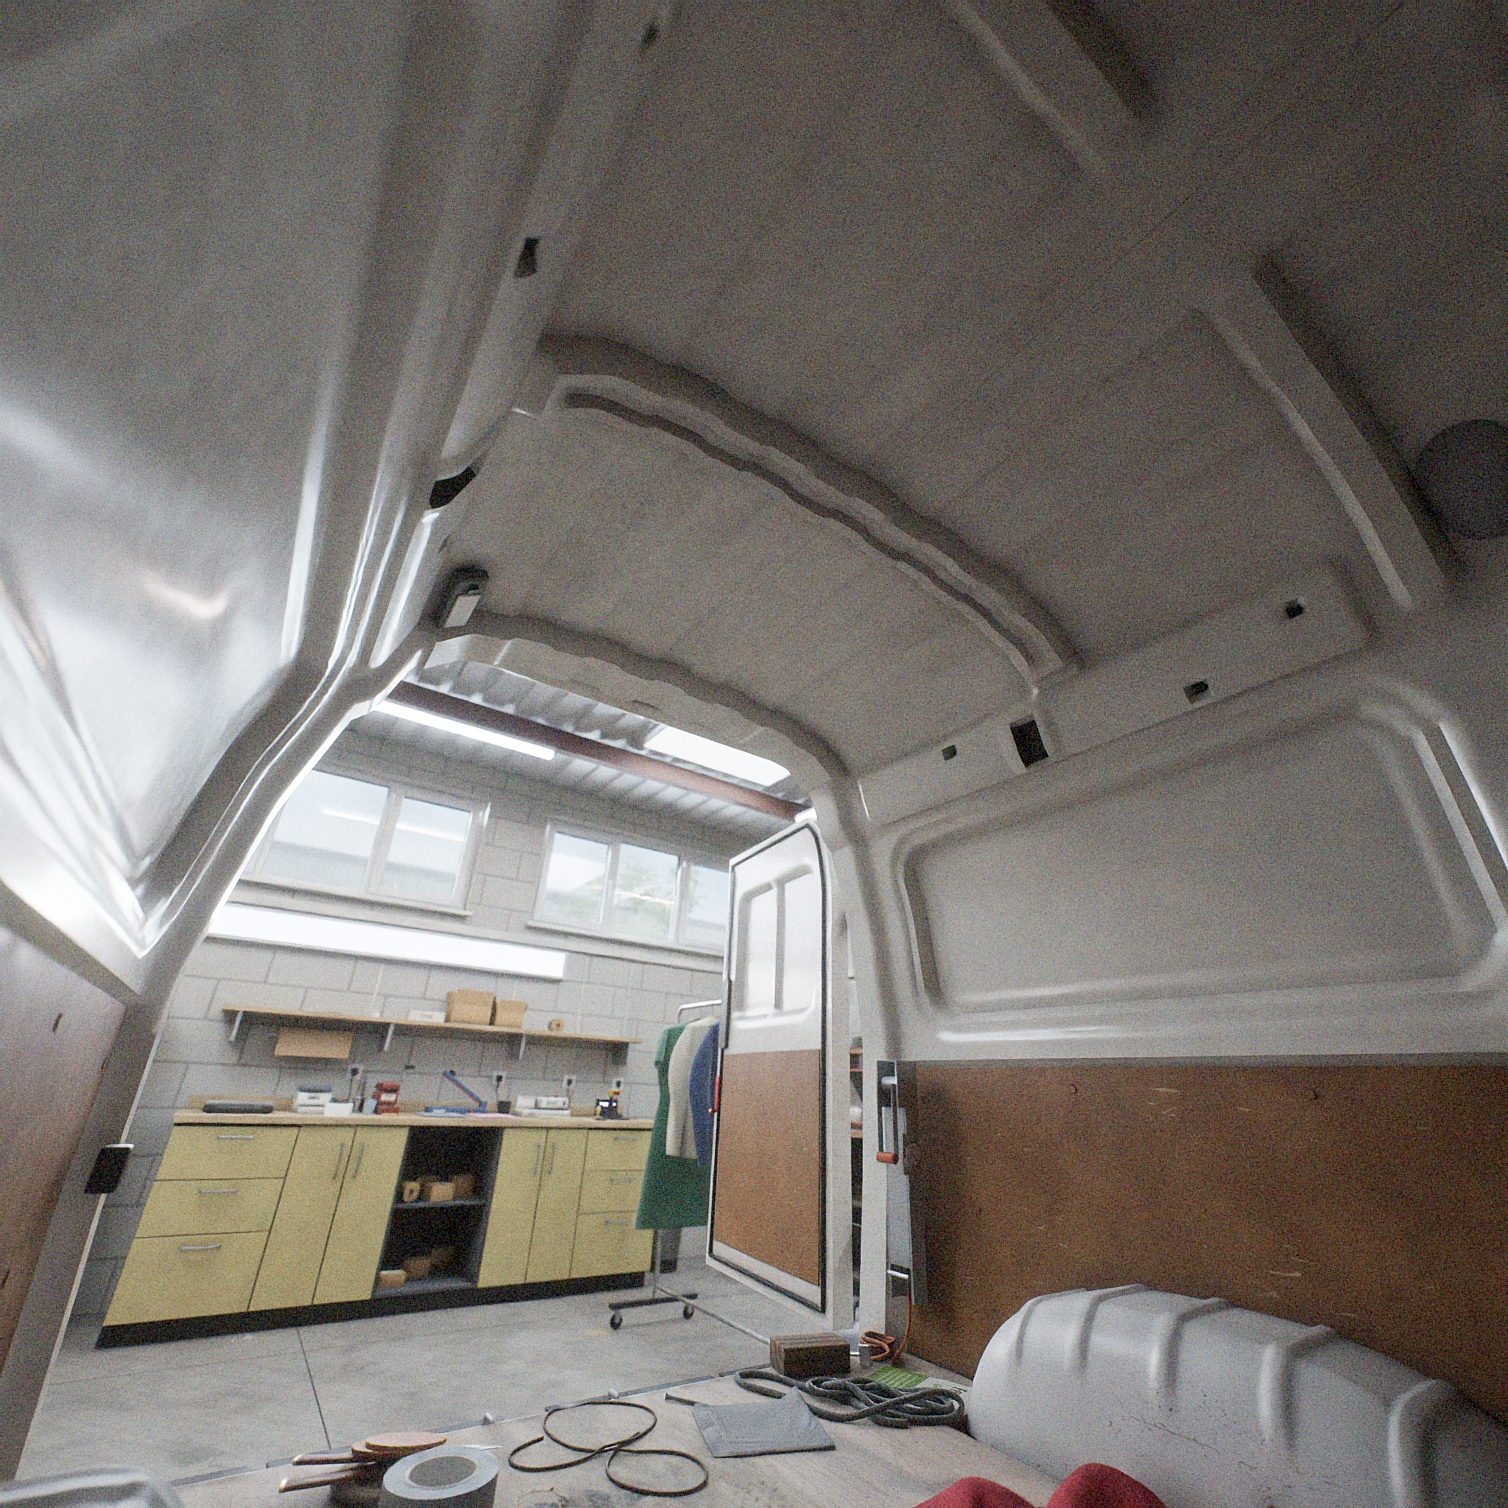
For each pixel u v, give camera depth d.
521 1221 3.968
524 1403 2.645
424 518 0.894
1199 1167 1.154
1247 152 0.749
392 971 4.588
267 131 0.382
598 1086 5.097
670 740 4.846
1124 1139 1.261
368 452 0.730
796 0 0.618
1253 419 1.011
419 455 0.794
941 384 0.992
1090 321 0.914
